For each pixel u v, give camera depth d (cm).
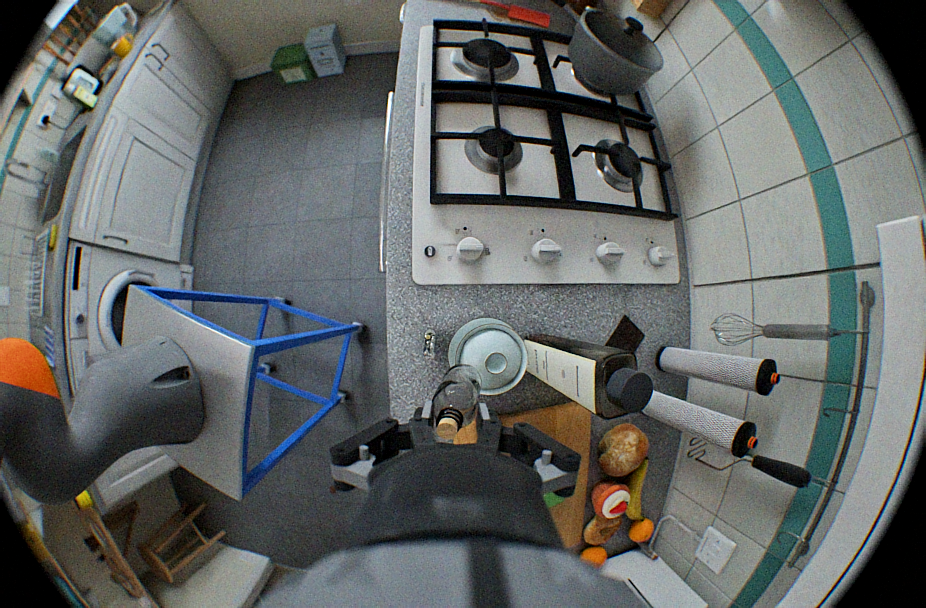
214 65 101.8
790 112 16.9
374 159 136.2
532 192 45.1
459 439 40.8
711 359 32.9
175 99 83.0
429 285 43.8
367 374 130.9
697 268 45.3
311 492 125.0
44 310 33.3
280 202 132.0
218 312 126.7
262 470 52.2
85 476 11.8
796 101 14.8
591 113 44.8
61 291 38.3
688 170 44.1
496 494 7.2
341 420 128.8
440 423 19.6
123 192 67.3
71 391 39.2
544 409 42.8
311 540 122.5
